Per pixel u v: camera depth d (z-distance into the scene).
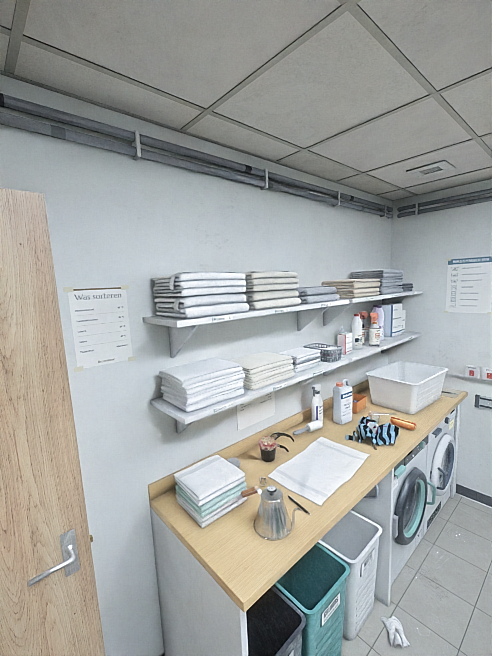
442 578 1.916
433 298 2.591
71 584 1.022
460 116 1.328
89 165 1.126
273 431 1.896
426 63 0.989
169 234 1.356
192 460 1.535
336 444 1.773
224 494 1.271
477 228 2.313
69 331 1.127
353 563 1.491
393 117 1.316
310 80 1.051
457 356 2.517
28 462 0.914
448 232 2.451
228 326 1.618
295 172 1.864
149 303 1.320
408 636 1.615
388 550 1.713
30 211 0.867
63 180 1.076
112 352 1.233
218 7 0.758
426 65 0.998
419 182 2.251
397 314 2.569
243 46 0.886
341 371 2.400
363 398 2.224
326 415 2.170
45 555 0.964
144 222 1.278
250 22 0.805
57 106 1.047
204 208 1.463
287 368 1.563
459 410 2.518
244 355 1.709
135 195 1.244
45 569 0.968
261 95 1.123
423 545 2.156
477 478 2.526
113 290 1.216
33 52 0.874
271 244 1.779
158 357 1.368
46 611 0.979
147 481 1.382
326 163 1.798
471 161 1.876
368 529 1.744
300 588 1.715
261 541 1.136
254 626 1.501
